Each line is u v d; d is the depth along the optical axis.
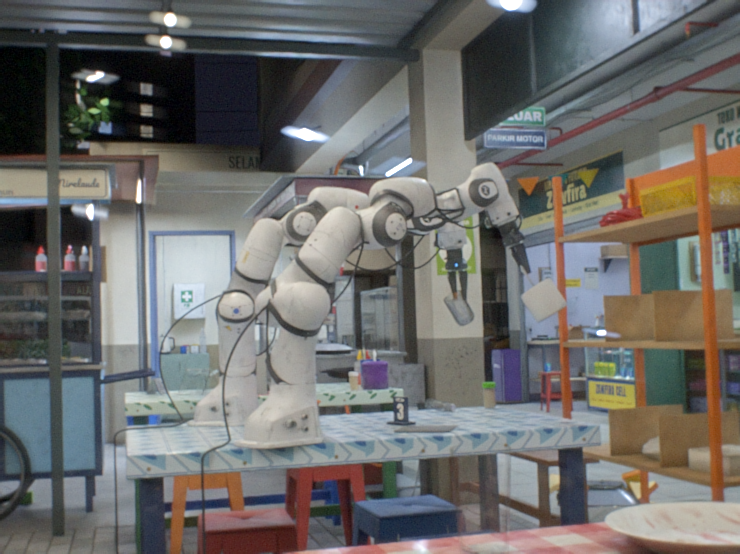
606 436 8.061
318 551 1.105
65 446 5.062
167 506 4.596
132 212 8.894
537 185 11.337
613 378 9.976
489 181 2.647
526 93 4.495
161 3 4.623
